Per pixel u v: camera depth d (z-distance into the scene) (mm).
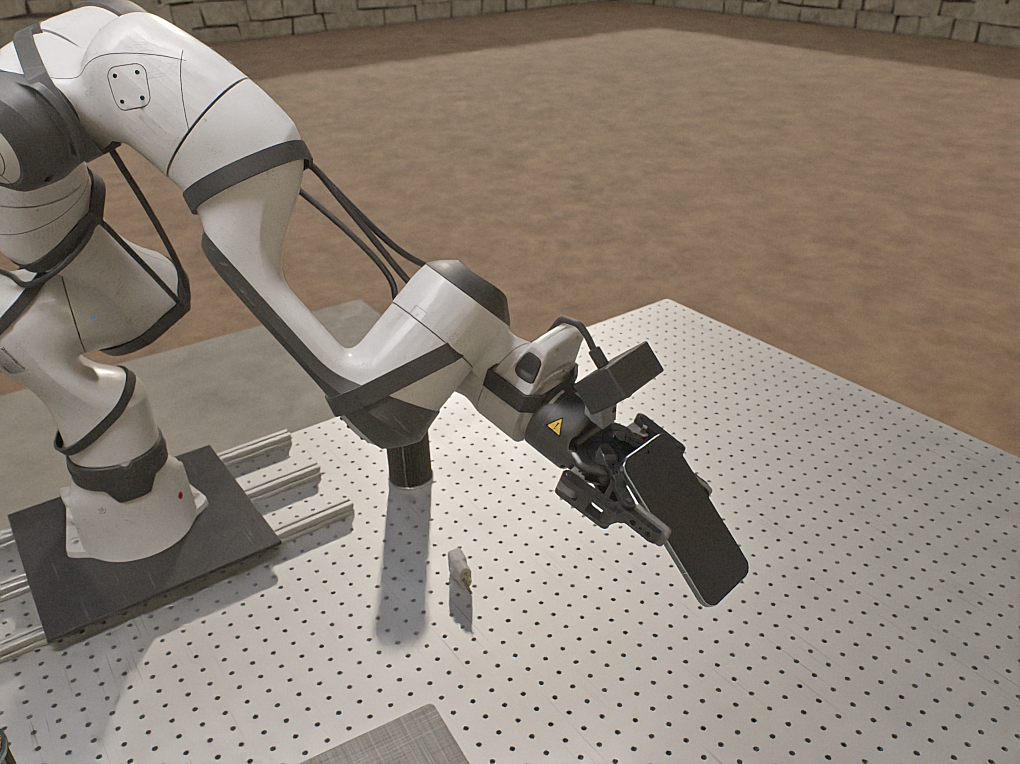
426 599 1083
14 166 701
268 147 698
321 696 956
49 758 897
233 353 3330
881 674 960
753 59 8721
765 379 1539
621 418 1439
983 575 1096
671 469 780
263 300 727
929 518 1192
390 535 1193
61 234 878
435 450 1372
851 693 939
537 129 6423
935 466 1297
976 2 9071
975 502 1220
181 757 893
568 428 786
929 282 3790
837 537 1163
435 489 1283
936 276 3845
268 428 2851
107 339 1005
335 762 881
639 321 1759
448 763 876
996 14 8928
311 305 3765
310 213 4864
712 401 1478
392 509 1244
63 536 1170
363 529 1206
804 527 1183
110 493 1080
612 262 4098
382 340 751
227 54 9985
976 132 5987
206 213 712
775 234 4362
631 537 1181
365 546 1175
